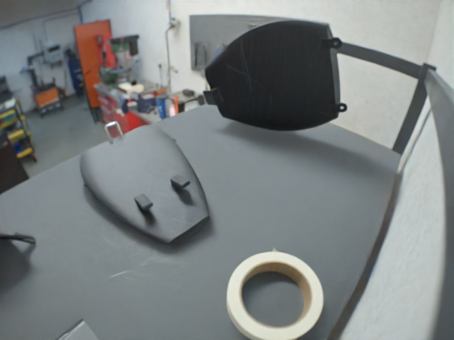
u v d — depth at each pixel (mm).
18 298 188
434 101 190
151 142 401
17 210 305
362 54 451
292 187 377
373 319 157
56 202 330
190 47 1955
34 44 3704
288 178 396
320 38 353
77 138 3237
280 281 242
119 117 2569
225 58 443
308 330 192
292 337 170
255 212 332
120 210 293
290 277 246
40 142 3163
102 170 343
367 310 189
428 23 681
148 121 1699
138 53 2489
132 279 239
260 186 378
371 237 286
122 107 1620
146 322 199
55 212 312
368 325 158
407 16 743
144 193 317
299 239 291
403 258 184
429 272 113
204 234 298
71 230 288
